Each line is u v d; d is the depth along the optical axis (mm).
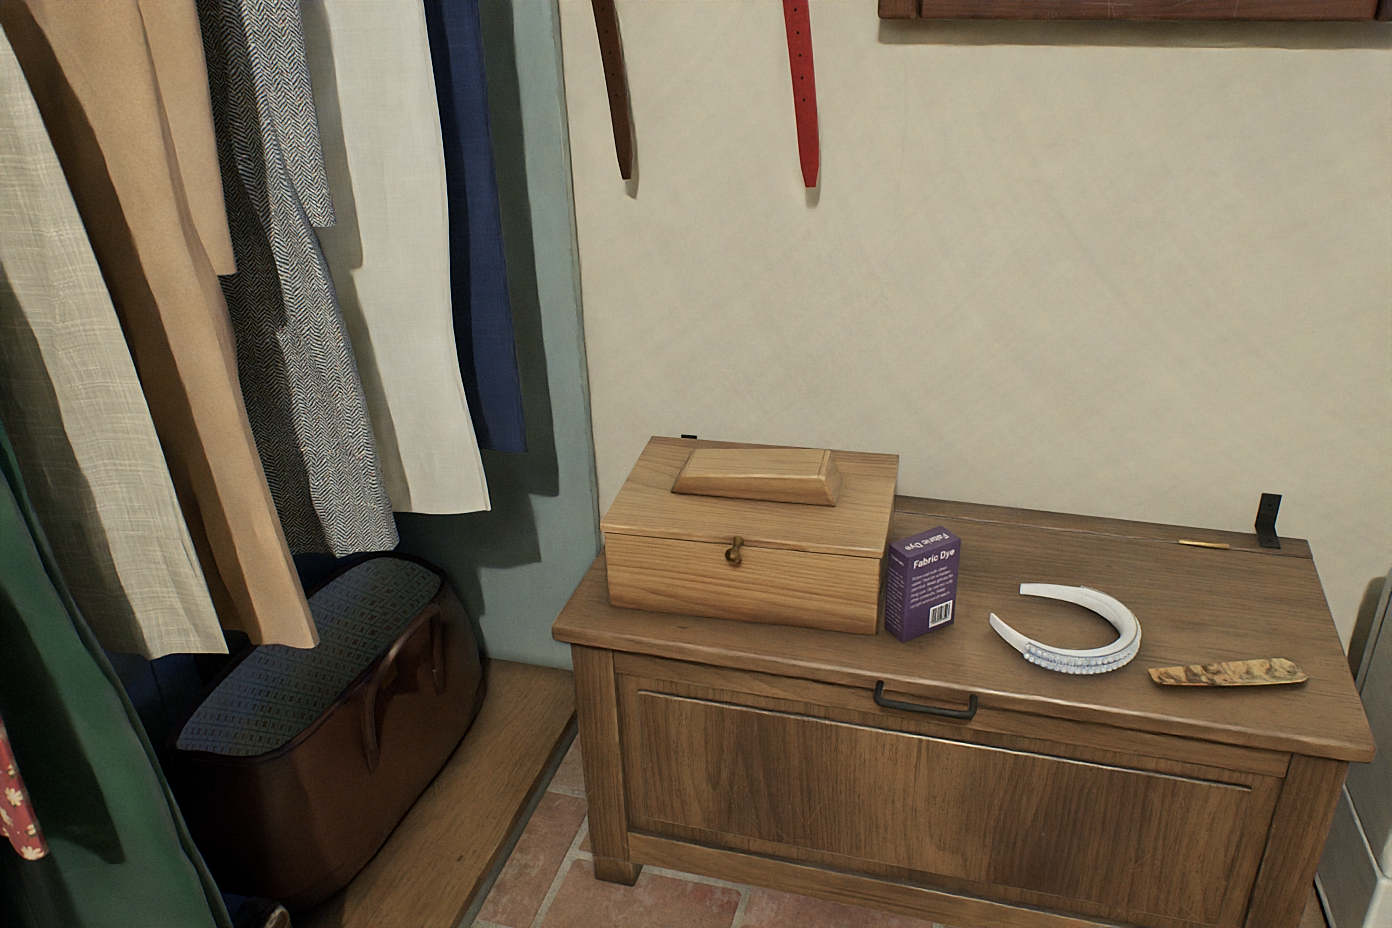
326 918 1476
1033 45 1324
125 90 868
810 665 1287
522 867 1624
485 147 1257
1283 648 1285
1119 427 1505
